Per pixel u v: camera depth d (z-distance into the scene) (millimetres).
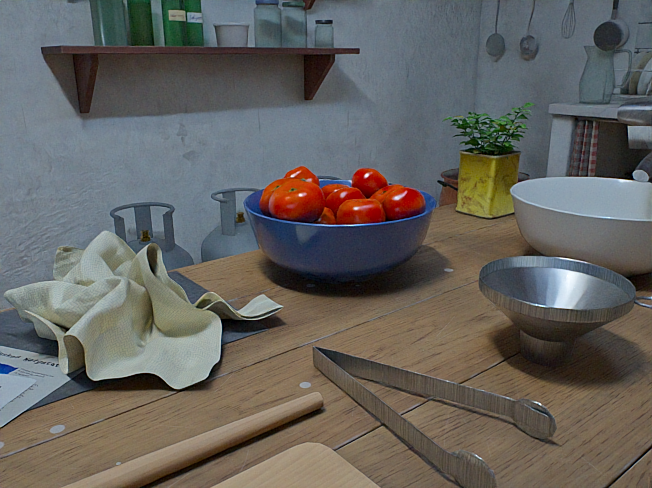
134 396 510
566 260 611
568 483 404
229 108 2202
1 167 1765
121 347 551
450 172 2771
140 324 607
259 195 834
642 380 532
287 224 679
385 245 690
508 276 613
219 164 2230
